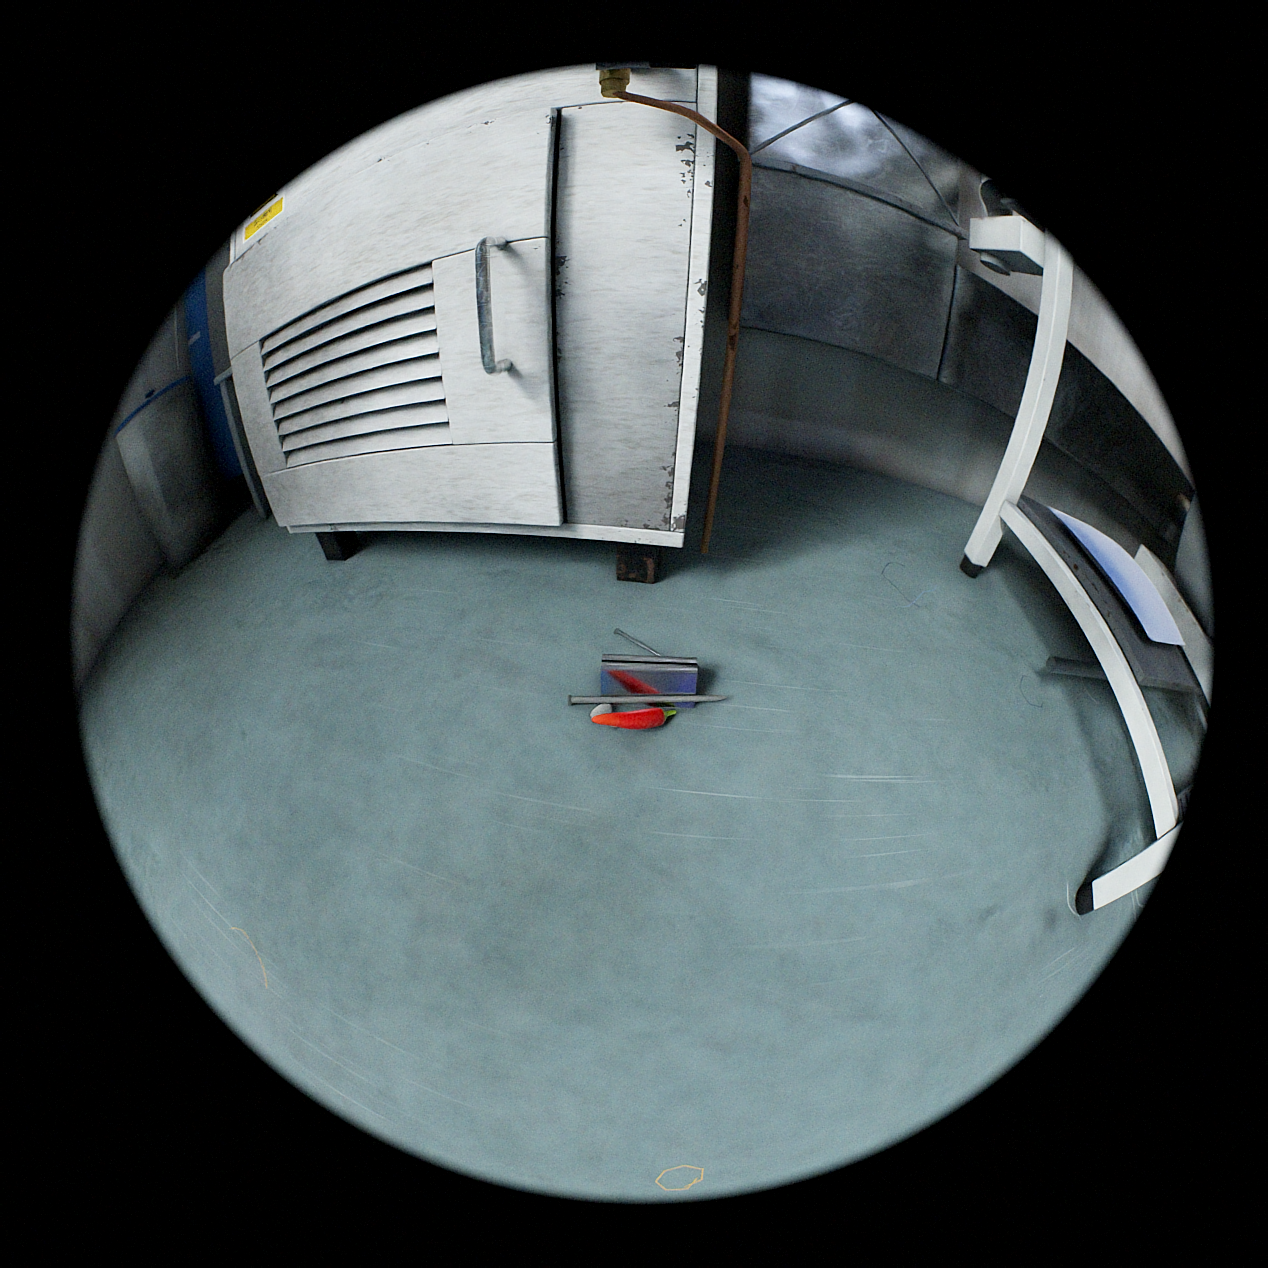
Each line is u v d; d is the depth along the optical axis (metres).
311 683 0.391
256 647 0.421
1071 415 0.411
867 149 0.198
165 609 0.469
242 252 0.129
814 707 0.403
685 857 0.299
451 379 0.311
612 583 0.527
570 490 0.410
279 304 0.209
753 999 0.213
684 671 0.388
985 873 0.256
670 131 0.132
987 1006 0.149
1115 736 0.335
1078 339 0.369
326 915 0.220
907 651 0.462
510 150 0.137
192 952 0.110
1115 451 0.393
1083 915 0.168
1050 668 0.363
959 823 0.300
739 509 0.678
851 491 0.779
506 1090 0.144
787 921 0.258
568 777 0.345
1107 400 0.325
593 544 0.586
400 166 0.124
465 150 0.128
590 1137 0.116
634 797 0.335
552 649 0.447
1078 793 0.289
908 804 0.322
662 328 0.283
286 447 0.358
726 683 0.423
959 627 0.500
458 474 0.388
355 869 0.259
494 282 0.242
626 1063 0.175
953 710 0.398
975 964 0.190
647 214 0.203
